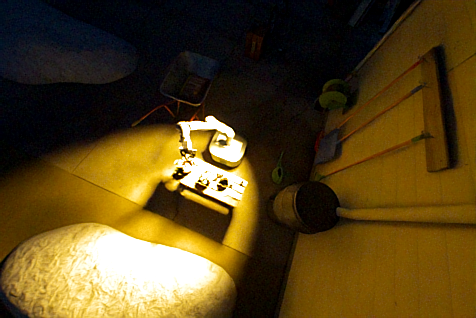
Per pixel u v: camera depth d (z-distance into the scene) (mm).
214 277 1782
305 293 1470
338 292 1138
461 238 676
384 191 1118
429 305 683
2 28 2475
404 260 838
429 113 998
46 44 2410
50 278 1516
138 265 1687
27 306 1415
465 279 621
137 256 1746
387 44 1903
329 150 2043
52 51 2417
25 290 1461
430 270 726
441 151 847
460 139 826
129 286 1569
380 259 954
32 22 2506
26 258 1610
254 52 3135
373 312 880
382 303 853
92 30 2740
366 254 1053
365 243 1092
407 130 1148
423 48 1329
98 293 1517
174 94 2284
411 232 863
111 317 1438
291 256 1981
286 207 1462
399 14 3732
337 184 1693
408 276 795
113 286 1559
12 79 2453
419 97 1164
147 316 1454
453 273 655
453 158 819
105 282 1565
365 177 1352
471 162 743
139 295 1530
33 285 1481
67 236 1758
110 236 1824
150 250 1822
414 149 1042
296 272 1746
